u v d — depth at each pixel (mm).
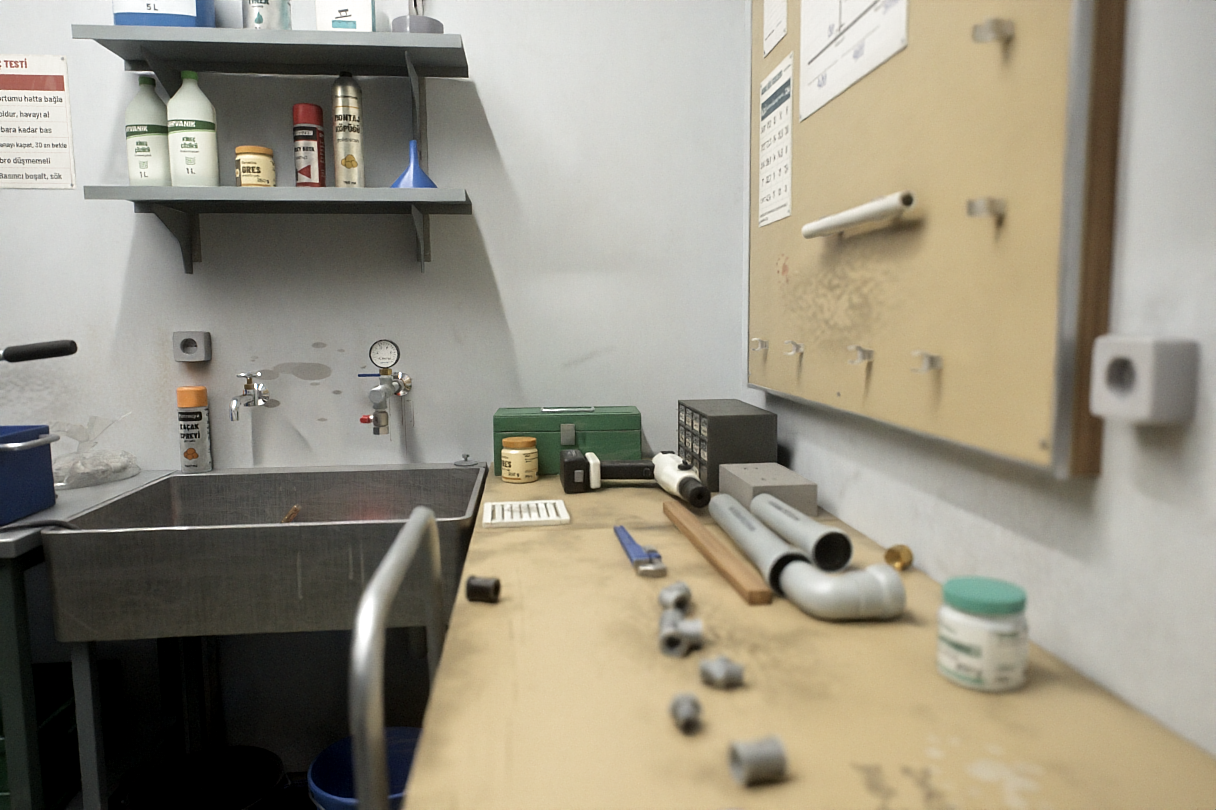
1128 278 744
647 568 1115
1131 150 737
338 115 1812
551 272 2023
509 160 1985
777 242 1627
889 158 1121
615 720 720
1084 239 758
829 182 1344
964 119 929
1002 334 862
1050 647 867
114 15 1697
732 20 2003
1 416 1929
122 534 1400
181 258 1932
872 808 588
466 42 1946
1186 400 670
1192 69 669
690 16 1992
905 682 790
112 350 1938
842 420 1430
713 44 2005
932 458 1113
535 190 1998
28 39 1850
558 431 2019
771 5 1629
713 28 2001
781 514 1281
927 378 1026
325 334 1984
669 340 2070
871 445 1311
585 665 835
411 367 2013
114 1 1687
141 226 1916
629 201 2024
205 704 2048
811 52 1409
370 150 1950
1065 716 720
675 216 2039
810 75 1416
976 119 904
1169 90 693
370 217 1966
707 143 2029
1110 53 742
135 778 2050
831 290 1344
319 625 1456
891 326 1125
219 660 2040
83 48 1864
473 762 654
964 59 926
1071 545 830
